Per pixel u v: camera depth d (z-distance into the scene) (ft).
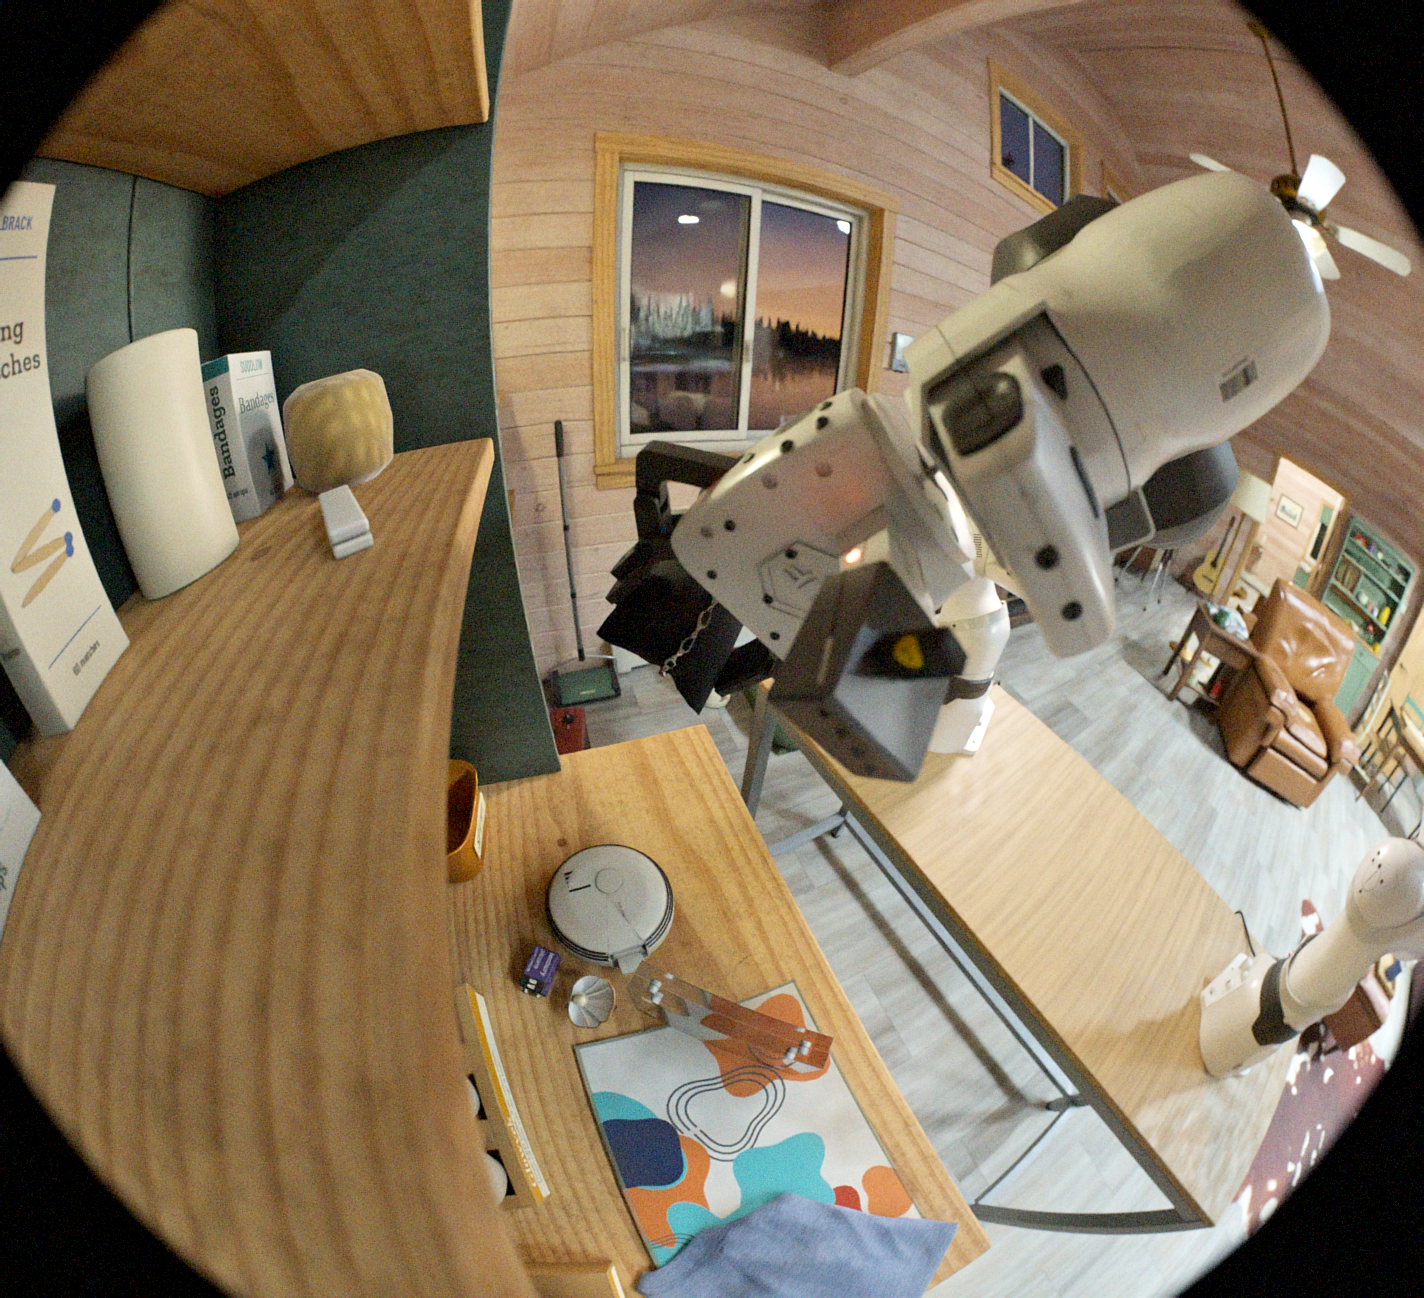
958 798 1.942
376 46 0.199
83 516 0.262
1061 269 0.284
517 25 1.429
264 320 0.633
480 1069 0.742
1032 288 0.300
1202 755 5.032
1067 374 0.292
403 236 0.691
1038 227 0.351
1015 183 4.219
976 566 1.782
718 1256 0.395
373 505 0.652
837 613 0.362
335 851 0.192
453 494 0.678
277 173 0.420
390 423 0.775
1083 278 0.263
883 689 0.336
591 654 6.625
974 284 5.250
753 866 1.498
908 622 0.364
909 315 5.307
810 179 3.837
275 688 0.289
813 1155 0.669
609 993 1.045
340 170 0.509
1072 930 1.282
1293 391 4.611
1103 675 7.041
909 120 3.477
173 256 0.311
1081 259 0.263
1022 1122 1.777
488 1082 0.717
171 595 0.402
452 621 0.435
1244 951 0.794
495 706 1.515
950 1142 1.834
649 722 6.033
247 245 0.494
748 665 0.854
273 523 0.614
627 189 3.649
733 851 1.548
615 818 1.640
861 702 0.321
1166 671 6.967
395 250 0.703
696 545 0.618
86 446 0.243
